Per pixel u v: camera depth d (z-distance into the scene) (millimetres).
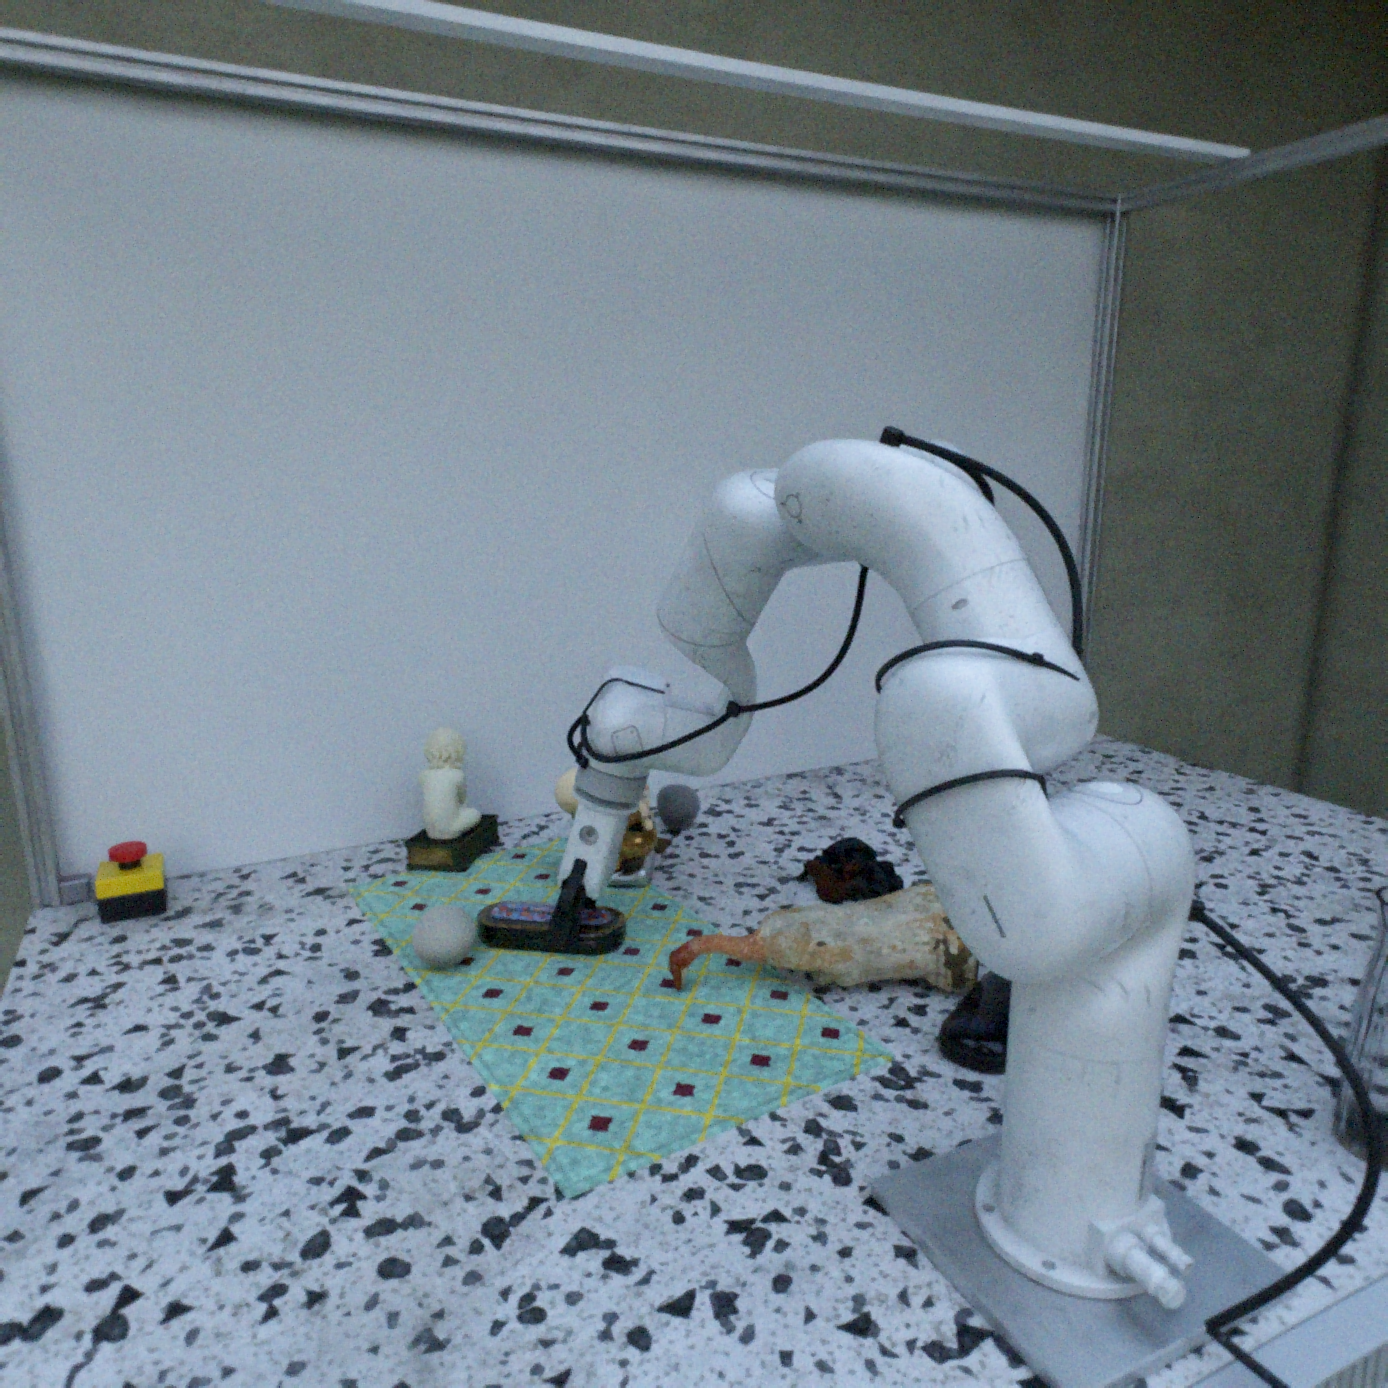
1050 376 1795
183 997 1024
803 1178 760
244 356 1233
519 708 1478
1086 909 539
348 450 1305
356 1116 836
